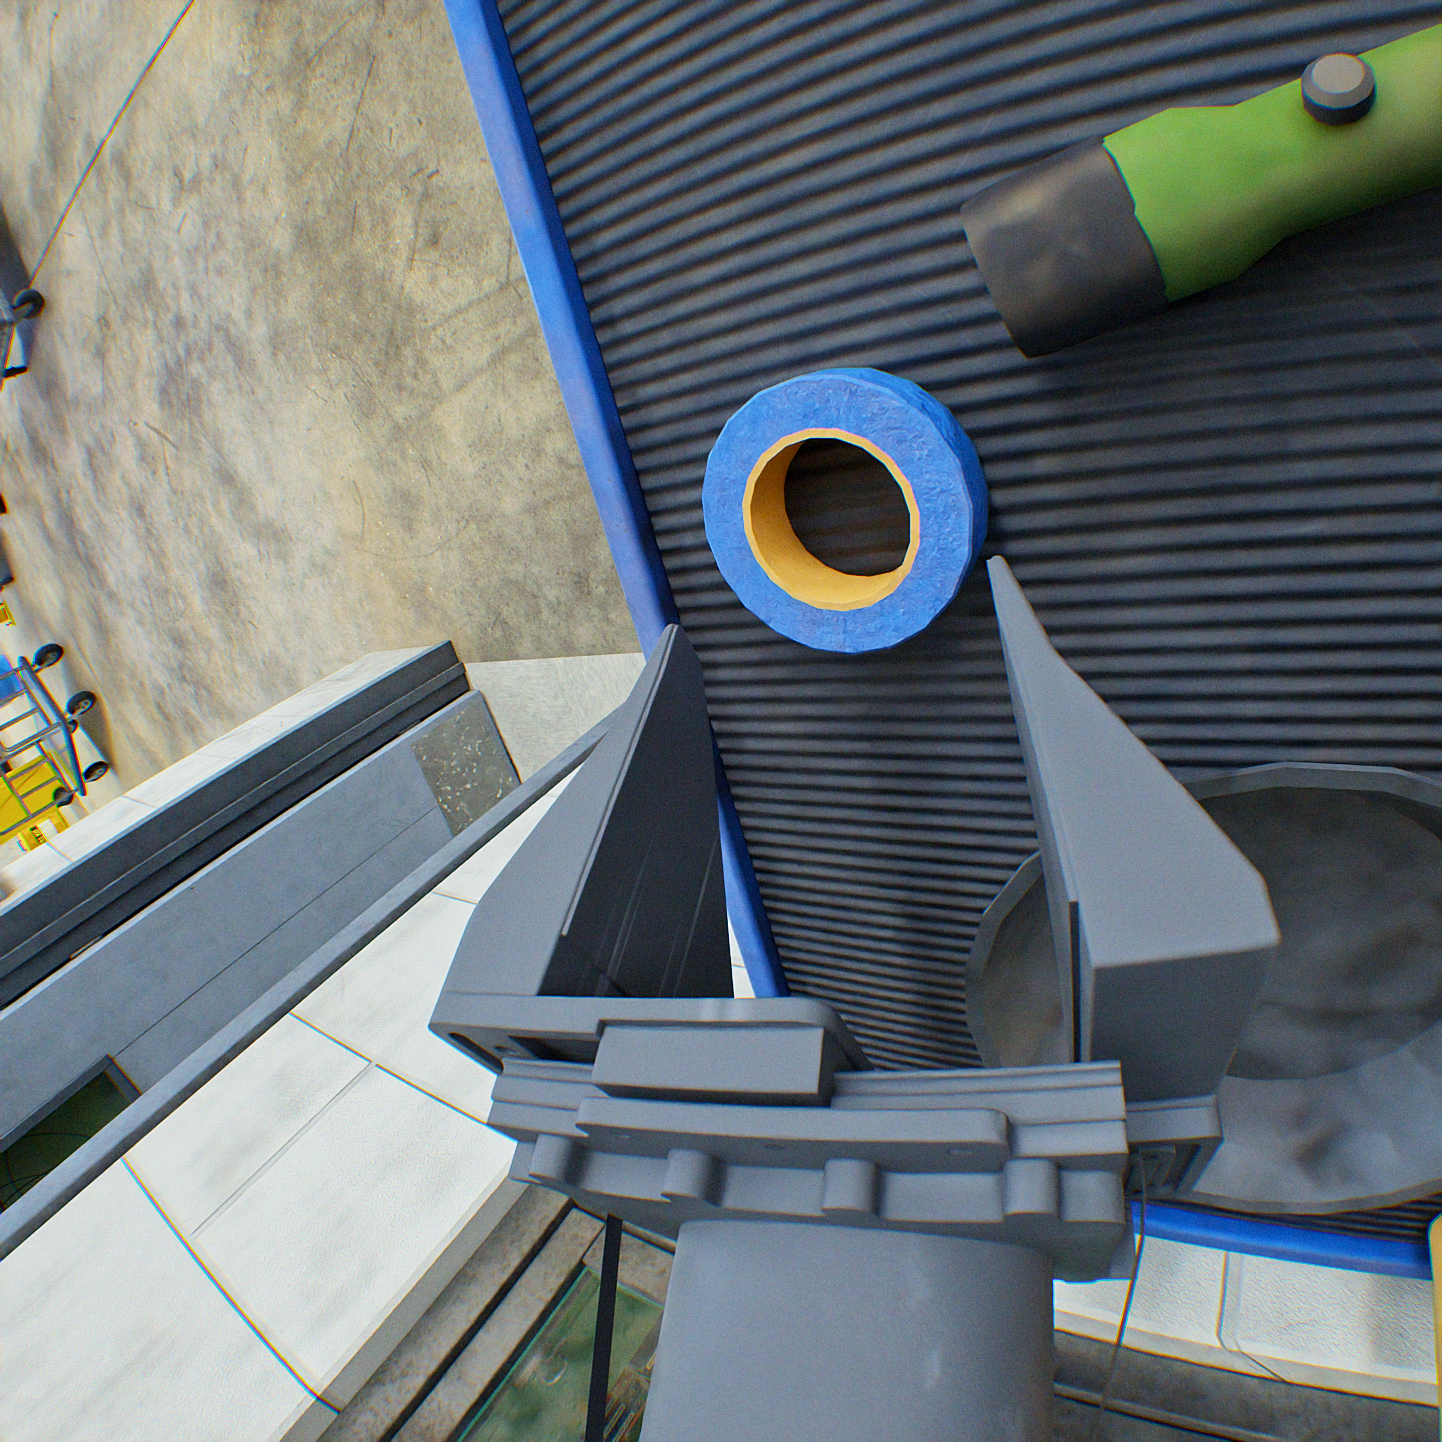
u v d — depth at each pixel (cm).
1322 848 14.4
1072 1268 9.8
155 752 399.5
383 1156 48.6
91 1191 48.7
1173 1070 9.2
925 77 12.7
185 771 157.3
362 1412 33.2
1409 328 10.5
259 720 179.8
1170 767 17.0
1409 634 12.8
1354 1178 14.8
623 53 15.2
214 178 159.0
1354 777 11.0
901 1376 6.9
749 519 17.8
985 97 12.4
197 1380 33.4
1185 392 13.3
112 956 118.5
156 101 156.4
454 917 75.8
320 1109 54.1
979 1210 7.3
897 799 21.8
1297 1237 20.9
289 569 220.4
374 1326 36.5
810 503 18.9
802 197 15.2
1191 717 16.2
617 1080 8.7
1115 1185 7.0
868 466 17.6
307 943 152.0
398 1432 32.5
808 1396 6.9
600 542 152.3
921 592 16.4
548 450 147.8
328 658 231.7
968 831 21.0
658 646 14.8
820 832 23.9
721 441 17.2
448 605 186.9
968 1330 7.4
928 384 16.0
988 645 18.2
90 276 211.7
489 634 183.8
